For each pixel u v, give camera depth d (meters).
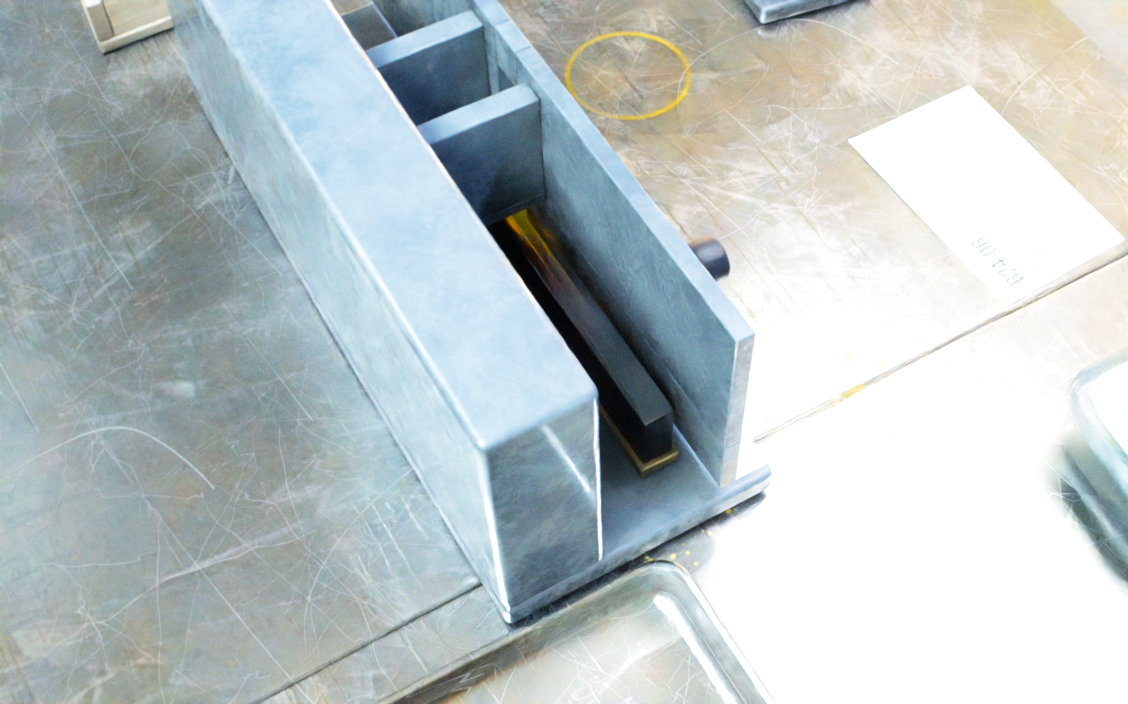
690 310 0.507
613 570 0.581
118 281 0.615
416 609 0.563
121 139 0.651
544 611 0.569
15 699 0.525
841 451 0.618
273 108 0.497
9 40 0.674
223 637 0.548
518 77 0.544
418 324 0.462
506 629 0.564
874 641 0.580
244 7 0.518
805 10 0.734
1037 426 0.636
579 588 0.575
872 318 0.652
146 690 0.534
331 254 0.514
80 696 0.529
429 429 0.503
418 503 0.584
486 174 0.551
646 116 0.690
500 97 0.532
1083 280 0.677
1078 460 0.631
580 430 0.470
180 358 0.601
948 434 0.628
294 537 0.570
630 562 0.583
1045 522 0.615
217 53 0.539
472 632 0.562
